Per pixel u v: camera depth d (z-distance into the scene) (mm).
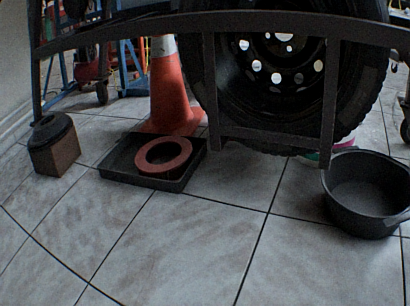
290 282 649
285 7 713
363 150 921
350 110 674
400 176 859
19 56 1101
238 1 728
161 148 1036
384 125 1295
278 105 781
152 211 819
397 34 507
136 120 1315
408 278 640
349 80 646
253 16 568
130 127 1257
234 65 778
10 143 1141
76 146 1028
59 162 915
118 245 701
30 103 1289
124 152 1074
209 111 724
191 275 652
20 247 617
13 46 1024
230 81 766
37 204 790
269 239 754
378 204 855
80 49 1626
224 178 957
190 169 940
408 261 682
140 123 1286
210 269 670
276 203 866
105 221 768
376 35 521
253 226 790
